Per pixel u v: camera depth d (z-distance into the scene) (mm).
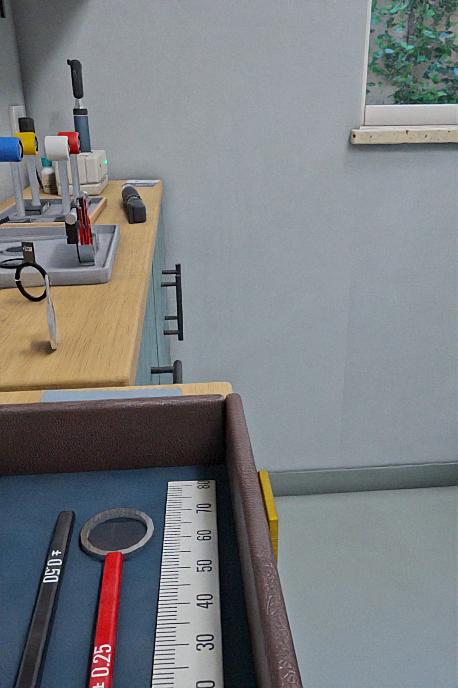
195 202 1450
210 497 275
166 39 1316
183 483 285
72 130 1368
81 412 286
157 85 1349
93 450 294
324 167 1445
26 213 943
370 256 1536
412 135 1411
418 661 1256
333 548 1570
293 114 1395
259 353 1610
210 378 1625
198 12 1302
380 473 1773
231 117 1386
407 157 1453
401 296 1584
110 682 185
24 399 392
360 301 1579
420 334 1629
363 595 1422
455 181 1484
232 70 1350
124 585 229
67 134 973
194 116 1379
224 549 246
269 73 1359
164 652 199
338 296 1569
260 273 1529
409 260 1549
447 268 1566
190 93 1360
